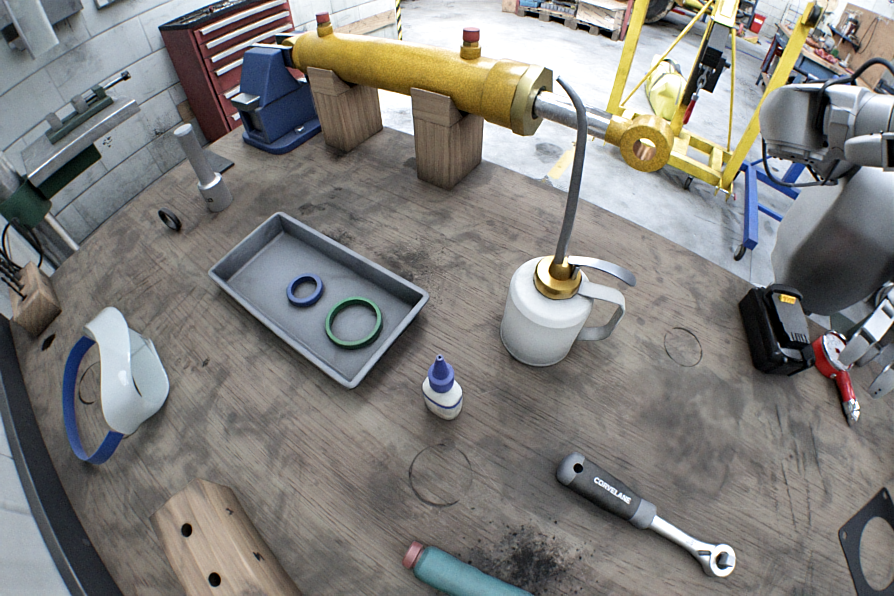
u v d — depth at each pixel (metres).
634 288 0.427
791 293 0.357
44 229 0.547
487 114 0.402
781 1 5.570
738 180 2.129
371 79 0.454
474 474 0.308
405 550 0.269
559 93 2.691
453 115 0.431
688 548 0.251
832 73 1.879
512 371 0.365
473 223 0.485
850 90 0.176
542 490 0.299
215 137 2.001
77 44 1.118
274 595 0.203
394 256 0.450
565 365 0.369
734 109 2.898
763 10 6.014
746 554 0.249
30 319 0.346
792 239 0.451
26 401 0.299
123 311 0.397
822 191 0.381
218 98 1.679
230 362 0.363
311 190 0.527
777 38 2.868
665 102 2.440
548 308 0.303
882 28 1.528
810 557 0.235
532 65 0.359
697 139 2.042
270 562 0.240
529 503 0.292
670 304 0.414
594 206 0.512
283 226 0.464
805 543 0.244
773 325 0.347
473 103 0.402
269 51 0.492
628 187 1.982
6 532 0.154
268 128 0.562
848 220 0.341
